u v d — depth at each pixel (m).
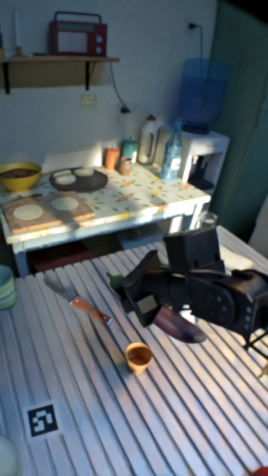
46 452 0.476
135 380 0.602
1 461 0.442
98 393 0.564
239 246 1.022
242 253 0.997
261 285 0.291
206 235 0.344
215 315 0.302
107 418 0.533
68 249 1.408
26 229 0.993
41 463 0.451
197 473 0.440
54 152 1.445
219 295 0.288
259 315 0.261
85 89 1.294
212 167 1.609
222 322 0.294
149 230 1.585
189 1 1.168
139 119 1.531
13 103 1.200
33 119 1.288
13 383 0.584
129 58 1.279
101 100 1.368
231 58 1.304
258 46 1.128
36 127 1.319
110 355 0.639
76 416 0.524
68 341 0.665
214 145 1.429
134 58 1.288
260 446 0.472
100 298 0.783
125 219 1.196
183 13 1.210
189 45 1.347
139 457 0.465
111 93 1.365
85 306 0.743
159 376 0.598
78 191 1.266
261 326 0.267
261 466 0.413
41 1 0.958
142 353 0.615
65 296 0.773
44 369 0.603
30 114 1.266
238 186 1.577
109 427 0.519
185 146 1.411
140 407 0.542
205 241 0.344
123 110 1.424
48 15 1.012
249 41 1.160
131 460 0.461
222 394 0.564
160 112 1.556
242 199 1.691
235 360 0.632
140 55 1.289
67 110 1.330
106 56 1.201
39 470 0.441
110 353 0.642
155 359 0.640
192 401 0.552
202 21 1.272
